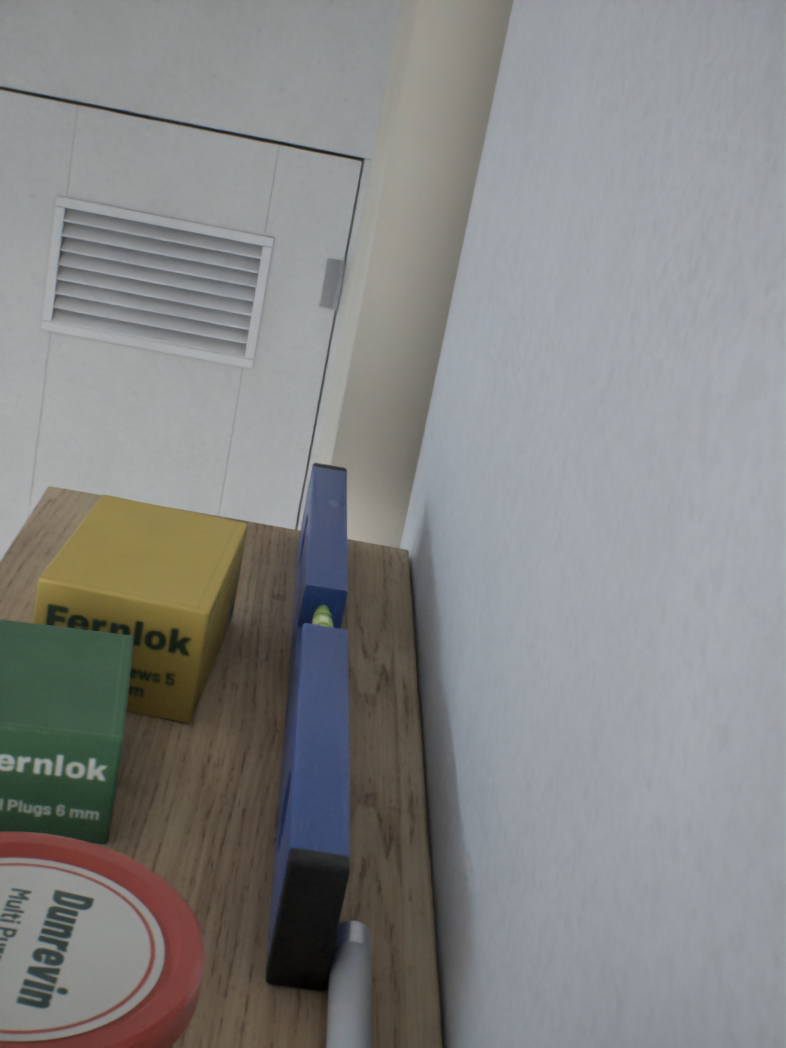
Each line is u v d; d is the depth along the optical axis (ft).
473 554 2.233
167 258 5.937
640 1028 1.004
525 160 2.444
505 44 3.119
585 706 1.331
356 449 3.432
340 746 1.960
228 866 1.954
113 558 2.349
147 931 1.361
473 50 3.148
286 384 6.081
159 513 2.572
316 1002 1.730
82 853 1.442
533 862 1.432
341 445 3.429
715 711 0.964
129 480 6.205
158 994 1.273
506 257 2.468
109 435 6.140
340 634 2.294
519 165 2.513
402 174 3.230
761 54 1.131
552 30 2.393
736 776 0.902
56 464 6.177
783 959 0.780
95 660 2.083
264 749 2.262
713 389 1.101
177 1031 1.269
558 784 1.384
